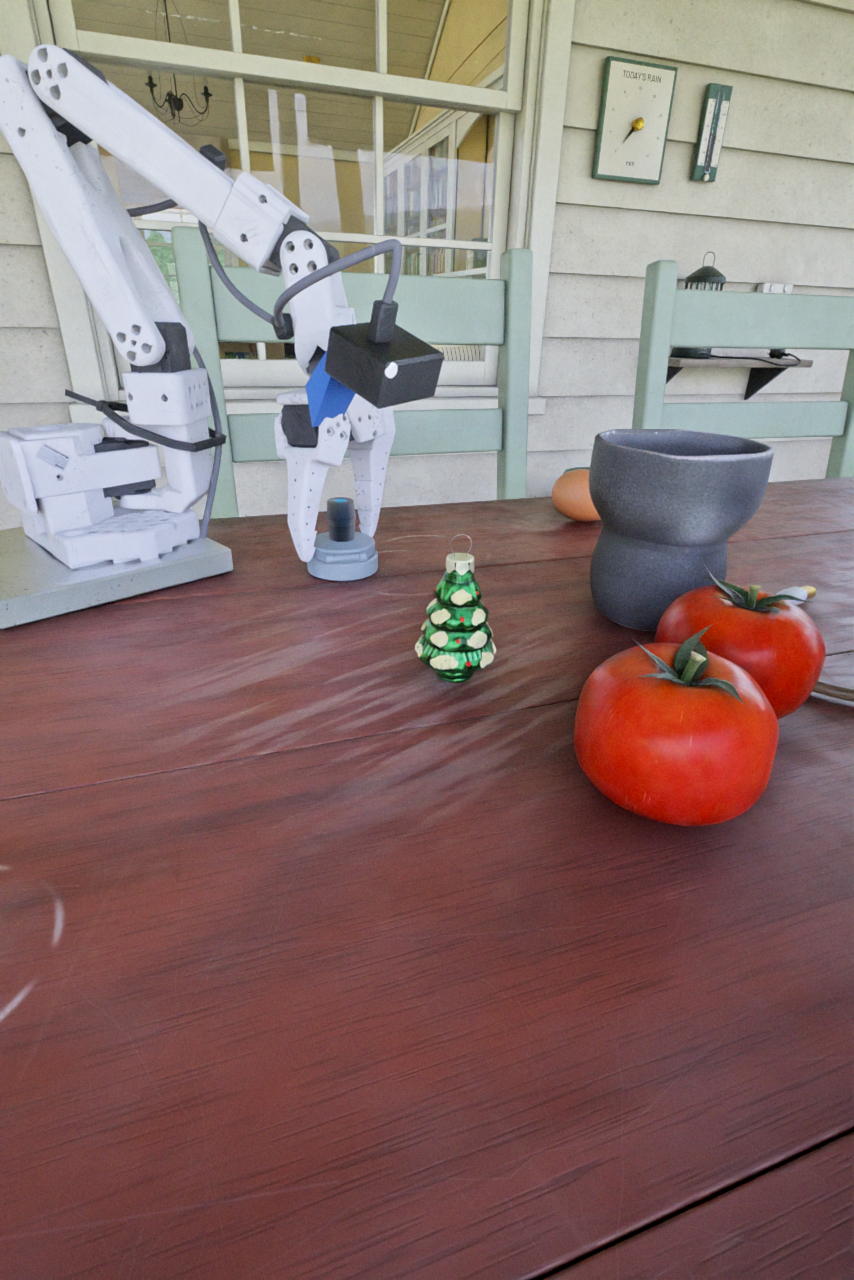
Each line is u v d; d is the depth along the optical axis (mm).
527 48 1627
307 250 331
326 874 195
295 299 342
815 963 171
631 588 340
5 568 369
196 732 259
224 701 280
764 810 225
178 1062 145
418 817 218
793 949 175
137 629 341
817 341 987
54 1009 155
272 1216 121
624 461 313
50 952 169
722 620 253
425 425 819
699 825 205
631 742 196
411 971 166
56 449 361
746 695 199
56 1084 140
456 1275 114
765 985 165
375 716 272
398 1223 120
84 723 262
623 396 2132
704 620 256
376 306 293
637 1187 126
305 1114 136
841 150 1984
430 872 196
